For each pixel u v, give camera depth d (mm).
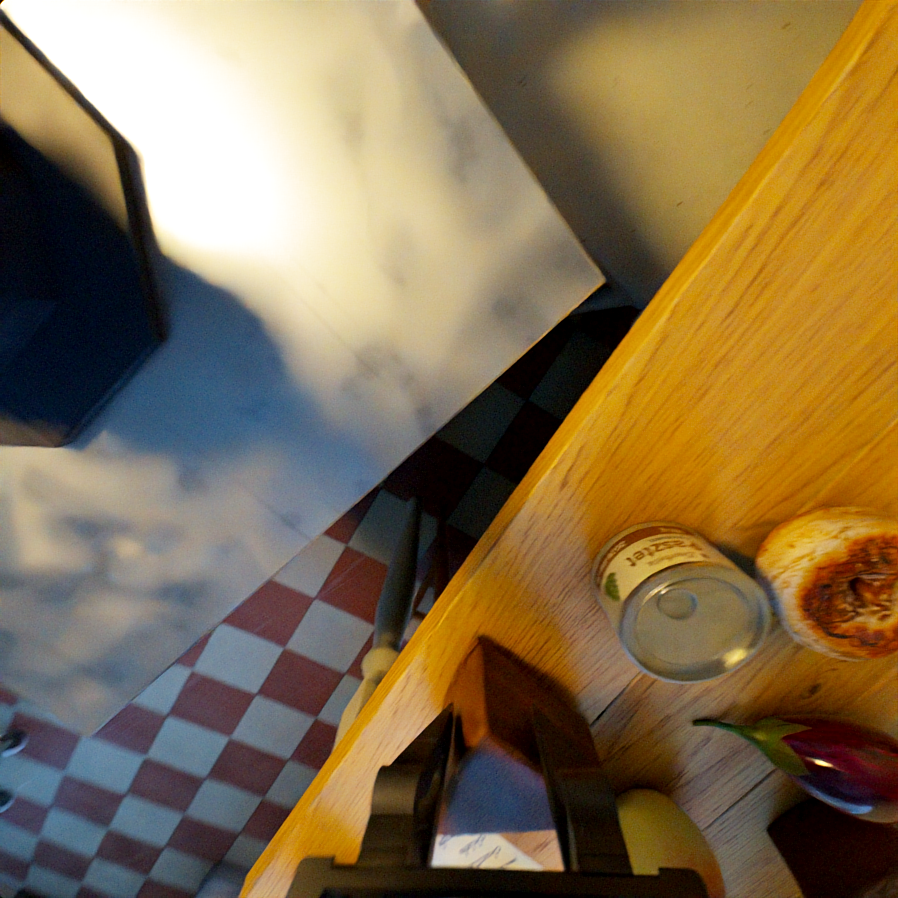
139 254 199
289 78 183
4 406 219
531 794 224
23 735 1294
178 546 257
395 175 194
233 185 195
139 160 192
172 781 1386
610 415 227
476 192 196
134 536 254
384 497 1066
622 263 468
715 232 208
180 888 1570
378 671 538
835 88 182
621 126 428
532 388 975
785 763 273
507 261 206
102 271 198
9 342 200
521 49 408
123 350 210
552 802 202
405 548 806
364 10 176
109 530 253
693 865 267
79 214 191
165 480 243
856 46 180
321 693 1278
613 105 422
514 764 217
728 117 427
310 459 239
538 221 200
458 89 184
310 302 211
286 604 1171
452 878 151
